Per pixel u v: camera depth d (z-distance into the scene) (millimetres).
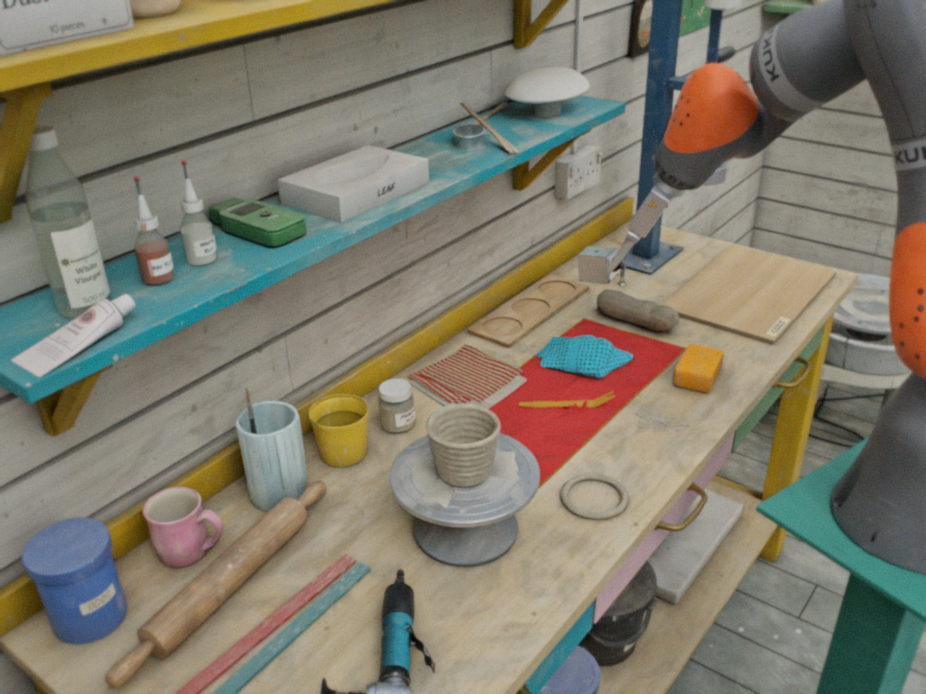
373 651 1157
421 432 1576
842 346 2552
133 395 1276
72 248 999
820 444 2946
